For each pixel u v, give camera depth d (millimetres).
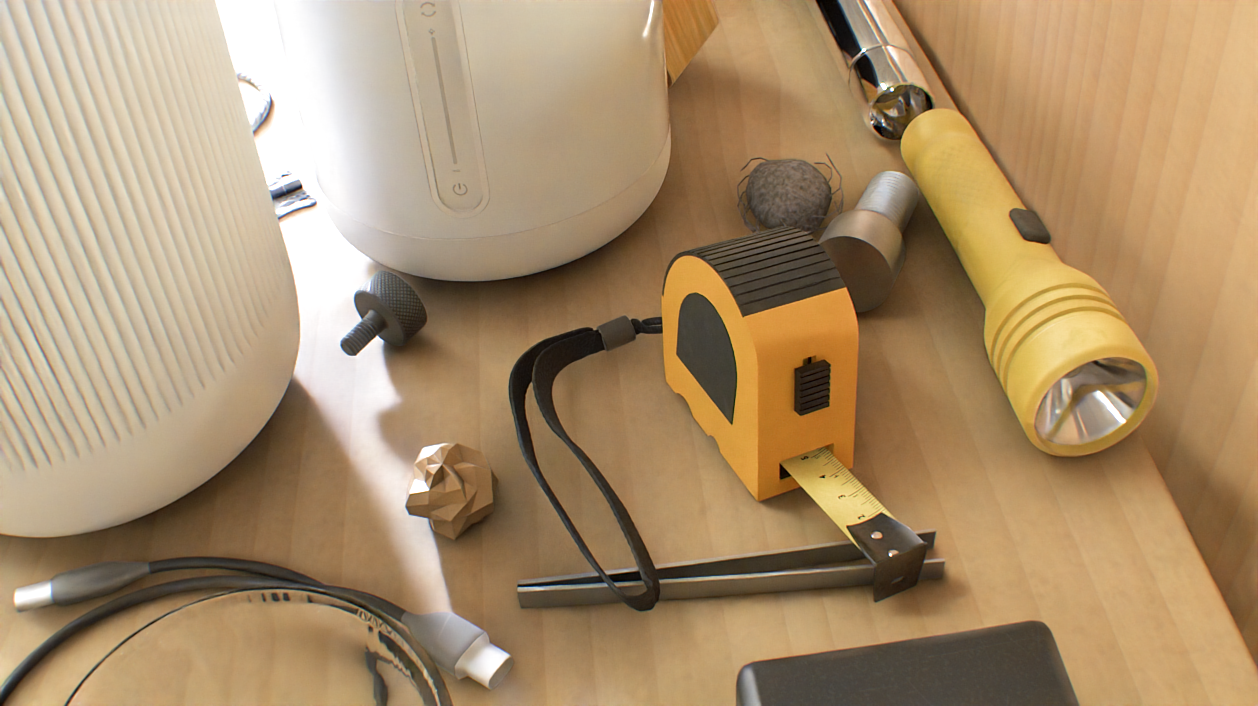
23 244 284
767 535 354
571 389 406
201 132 320
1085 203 485
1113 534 343
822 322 344
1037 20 509
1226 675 304
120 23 280
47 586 344
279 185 503
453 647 318
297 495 378
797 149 505
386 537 363
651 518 362
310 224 489
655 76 428
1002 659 280
